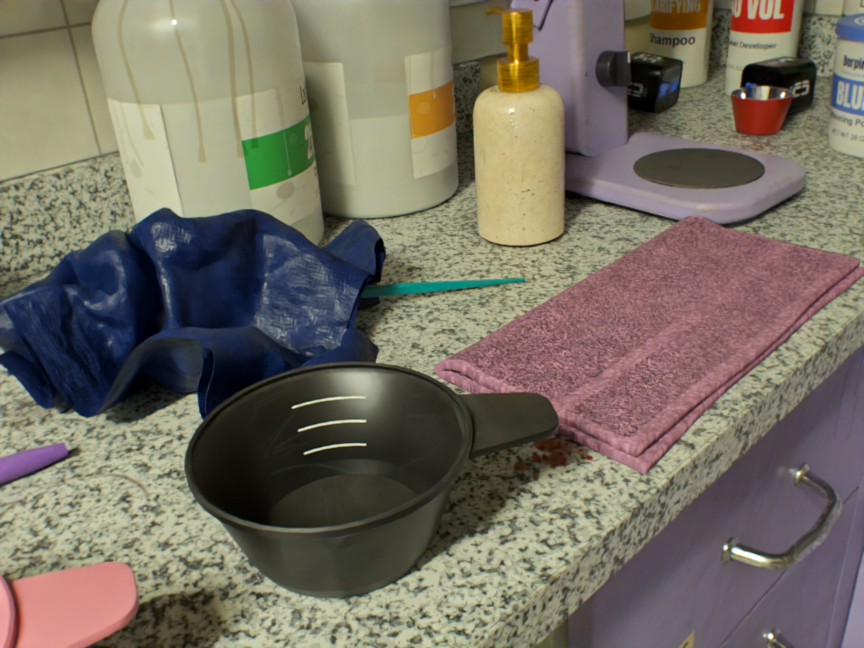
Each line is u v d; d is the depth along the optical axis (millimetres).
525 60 654
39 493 444
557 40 789
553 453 446
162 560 393
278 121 644
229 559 391
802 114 1006
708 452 448
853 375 670
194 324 527
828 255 619
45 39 674
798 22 1046
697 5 1109
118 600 297
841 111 849
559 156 674
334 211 782
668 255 638
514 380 493
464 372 505
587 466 435
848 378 663
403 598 363
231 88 611
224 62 601
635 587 489
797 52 1180
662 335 531
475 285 625
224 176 635
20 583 308
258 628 353
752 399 480
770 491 610
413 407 418
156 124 617
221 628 354
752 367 506
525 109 645
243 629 353
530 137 652
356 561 341
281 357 472
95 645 350
